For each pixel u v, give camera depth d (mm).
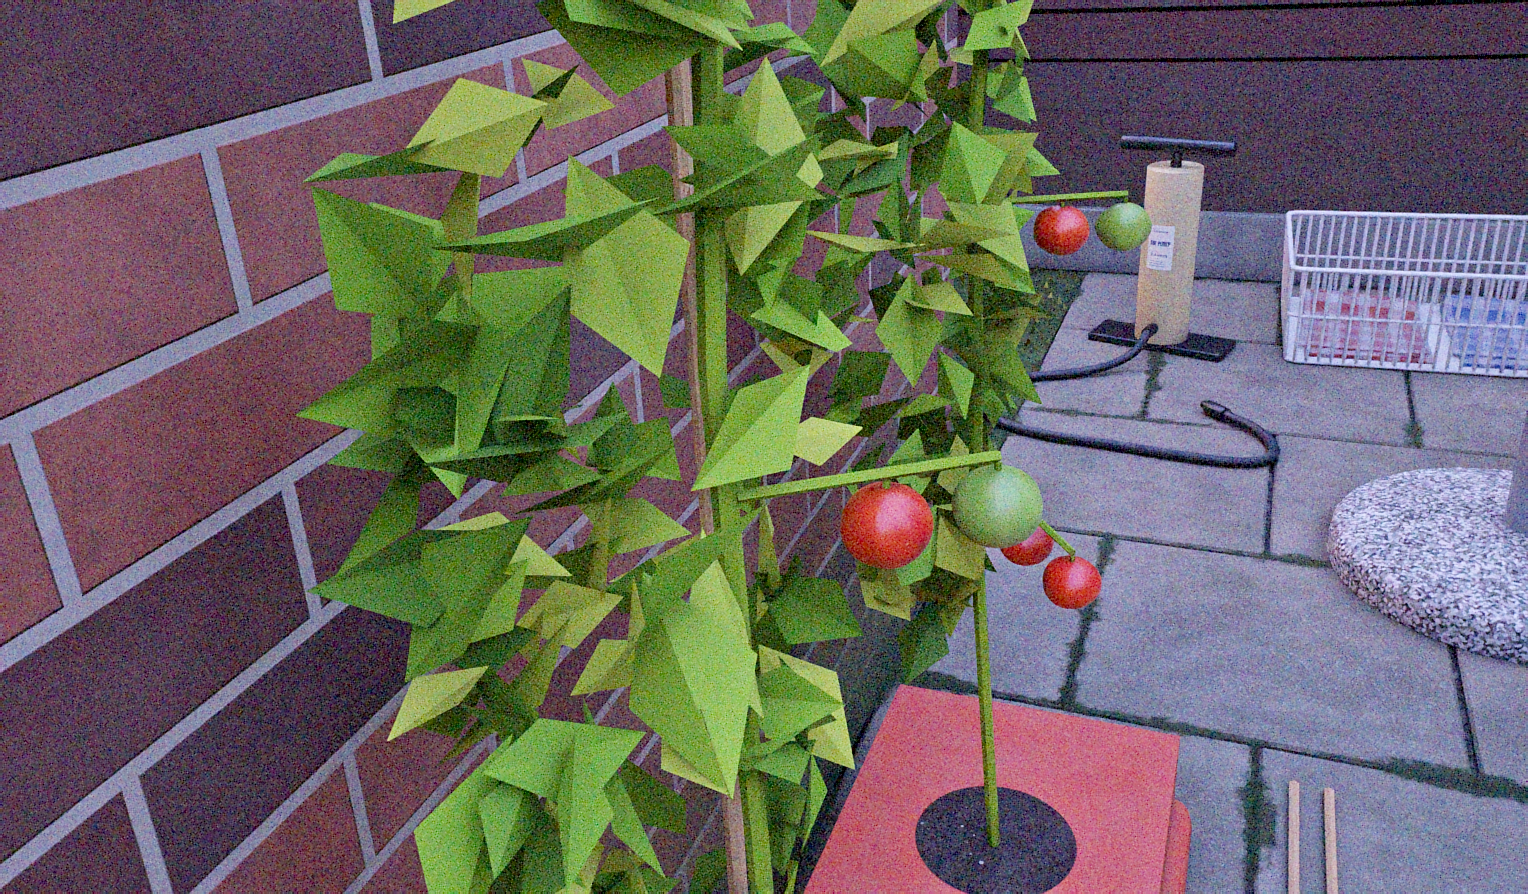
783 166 474
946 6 1040
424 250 414
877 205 1408
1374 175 2851
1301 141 2875
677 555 477
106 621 495
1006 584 1872
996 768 1311
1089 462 2216
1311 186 2905
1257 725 1559
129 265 487
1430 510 1868
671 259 452
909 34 824
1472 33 2683
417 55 633
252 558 563
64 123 456
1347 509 1915
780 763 615
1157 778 1287
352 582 477
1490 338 2599
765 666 742
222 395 537
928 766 1319
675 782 1042
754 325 690
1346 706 1585
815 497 1311
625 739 506
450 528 553
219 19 516
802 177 528
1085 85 2991
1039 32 2981
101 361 480
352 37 588
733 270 654
